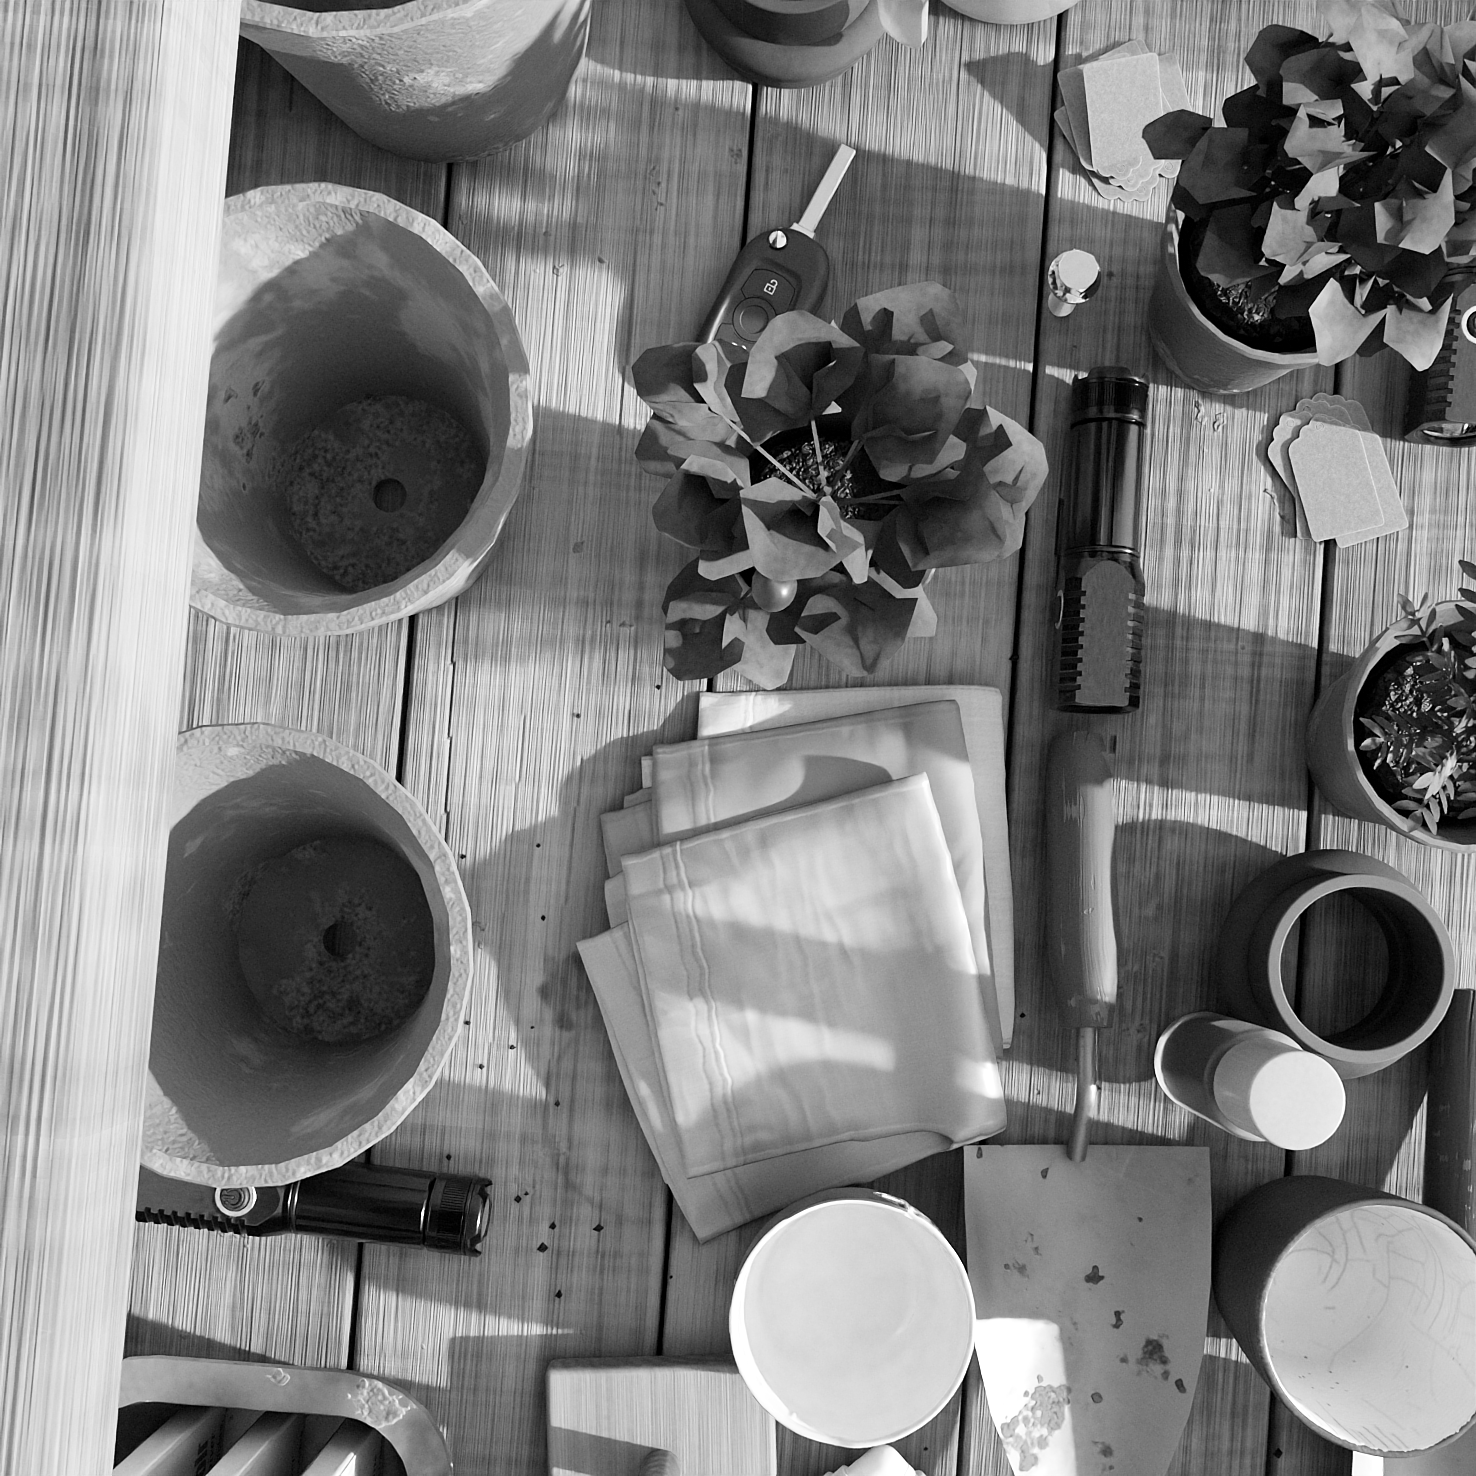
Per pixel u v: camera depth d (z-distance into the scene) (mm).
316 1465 560
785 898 608
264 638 638
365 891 627
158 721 195
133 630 186
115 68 185
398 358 603
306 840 624
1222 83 645
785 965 607
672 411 524
